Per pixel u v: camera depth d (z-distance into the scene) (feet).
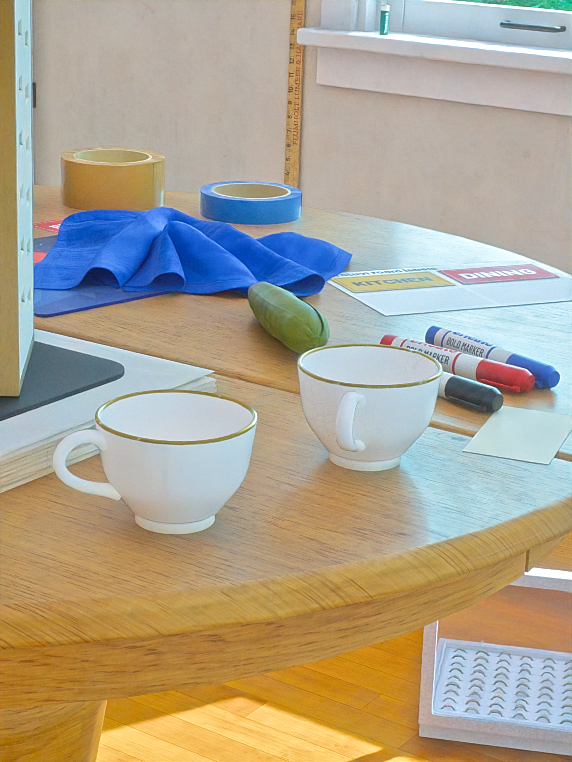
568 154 8.781
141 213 5.188
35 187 5.865
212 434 3.073
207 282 4.542
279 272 4.639
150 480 2.845
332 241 5.212
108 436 2.863
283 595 2.770
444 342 4.050
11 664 2.867
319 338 3.867
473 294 4.631
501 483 3.235
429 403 3.229
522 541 3.076
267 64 9.743
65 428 3.233
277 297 4.080
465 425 3.560
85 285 4.543
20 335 3.381
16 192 3.244
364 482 3.214
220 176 10.129
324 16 9.375
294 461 3.311
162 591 2.708
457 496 3.161
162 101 10.251
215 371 3.888
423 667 7.017
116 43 10.353
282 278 4.602
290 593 2.776
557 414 3.648
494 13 9.012
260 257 4.700
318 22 9.476
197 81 10.063
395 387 3.153
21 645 2.650
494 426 3.555
